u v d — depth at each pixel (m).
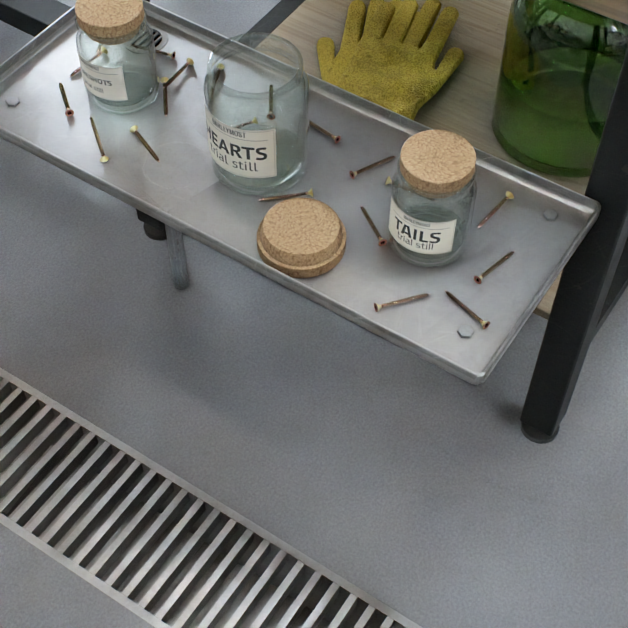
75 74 1.077
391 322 0.898
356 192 0.984
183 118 1.041
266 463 1.260
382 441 1.277
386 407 1.304
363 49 1.372
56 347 1.356
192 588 1.191
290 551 1.195
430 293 0.916
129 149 1.016
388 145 1.019
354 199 0.979
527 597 1.165
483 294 0.916
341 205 0.975
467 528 1.212
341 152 1.014
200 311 1.389
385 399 1.311
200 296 1.403
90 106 1.050
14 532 1.210
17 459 1.264
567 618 1.152
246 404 1.307
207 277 1.422
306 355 1.349
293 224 0.930
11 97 1.053
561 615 1.153
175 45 1.103
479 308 0.907
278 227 0.928
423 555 1.193
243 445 1.274
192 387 1.321
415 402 1.308
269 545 1.204
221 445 1.274
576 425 1.290
